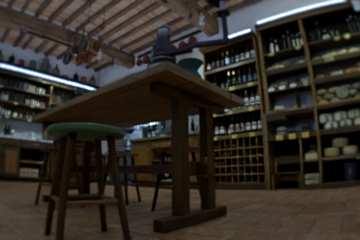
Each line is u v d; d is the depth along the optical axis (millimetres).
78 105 1605
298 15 3141
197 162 1353
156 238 998
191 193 3119
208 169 1299
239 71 3798
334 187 2504
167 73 1103
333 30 2861
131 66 5937
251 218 1349
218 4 1268
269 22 3430
